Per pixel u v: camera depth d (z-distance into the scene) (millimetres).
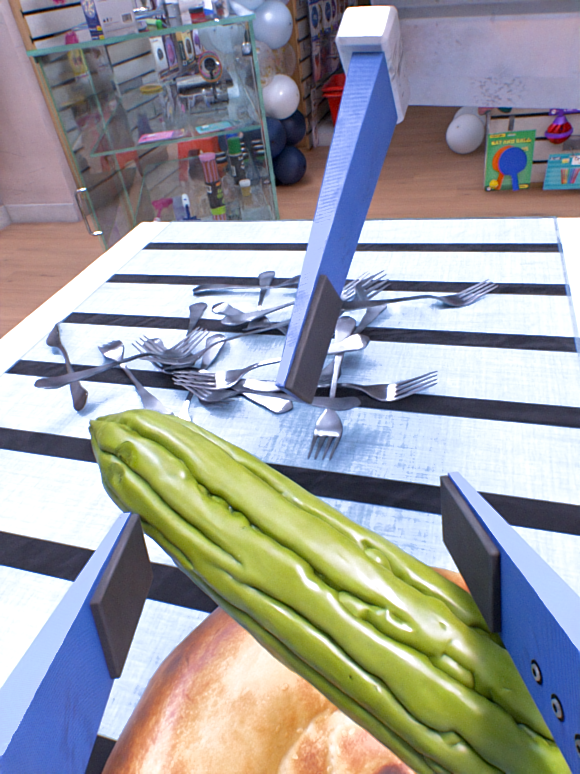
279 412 424
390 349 474
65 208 2982
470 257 589
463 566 120
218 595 124
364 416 411
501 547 100
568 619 81
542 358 438
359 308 486
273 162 2940
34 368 525
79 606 98
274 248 674
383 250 630
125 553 119
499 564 101
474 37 149
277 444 399
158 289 625
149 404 446
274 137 2758
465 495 119
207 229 752
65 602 100
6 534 365
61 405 472
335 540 118
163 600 311
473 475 353
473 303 516
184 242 726
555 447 363
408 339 483
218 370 483
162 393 467
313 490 360
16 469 414
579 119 2331
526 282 533
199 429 147
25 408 475
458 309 511
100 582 107
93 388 486
